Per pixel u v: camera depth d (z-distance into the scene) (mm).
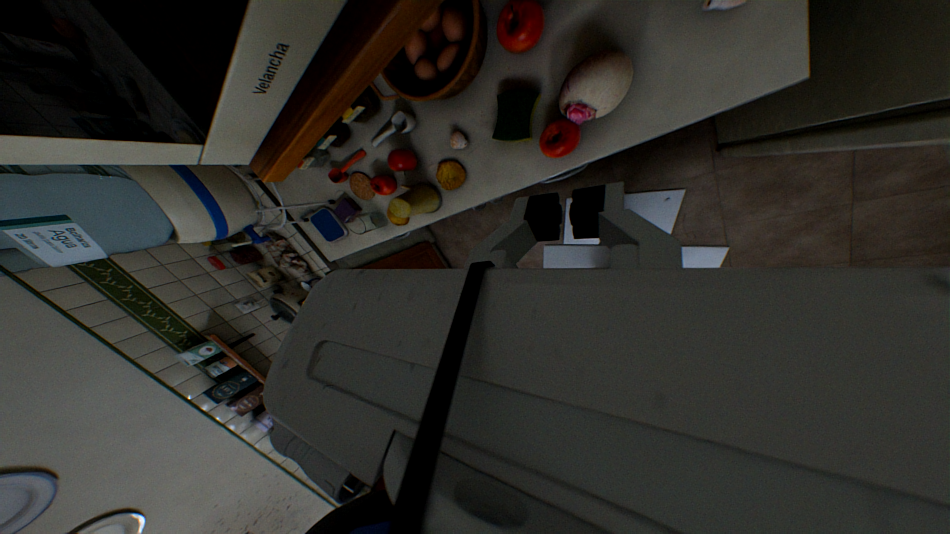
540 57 384
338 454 59
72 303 918
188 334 1122
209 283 1216
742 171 913
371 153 631
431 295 73
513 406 50
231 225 625
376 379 69
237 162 277
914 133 304
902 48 290
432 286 75
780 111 516
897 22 288
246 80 176
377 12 155
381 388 67
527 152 469
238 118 210
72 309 915
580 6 336
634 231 64
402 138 568
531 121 433
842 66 364
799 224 926
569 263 630
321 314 94
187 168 529
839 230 890
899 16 284
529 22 332
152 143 204
